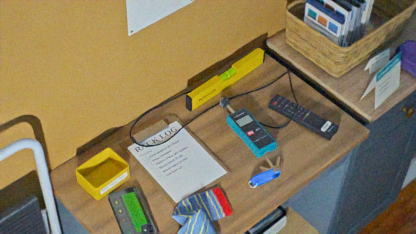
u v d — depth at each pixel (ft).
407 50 7.092
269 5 6.959
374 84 6.739
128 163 6.155
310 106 6.664
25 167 5.843
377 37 6.927
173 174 6.067
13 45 4.990
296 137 6.404
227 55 6.960
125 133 6.381
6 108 5.301
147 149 6.243
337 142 6.378
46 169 5.555
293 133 6.435
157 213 5.818
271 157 6.242
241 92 6.761
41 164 5.467
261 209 5.872
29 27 4.996
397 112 7.166
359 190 7.881
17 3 4.799
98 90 5.915
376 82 6.477
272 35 7.327
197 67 6.723
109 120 6.258
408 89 6.855
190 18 6.209
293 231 7.814
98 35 5.529
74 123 5.949
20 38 4.997
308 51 7.000
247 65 6.840
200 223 5.627
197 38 6.453
